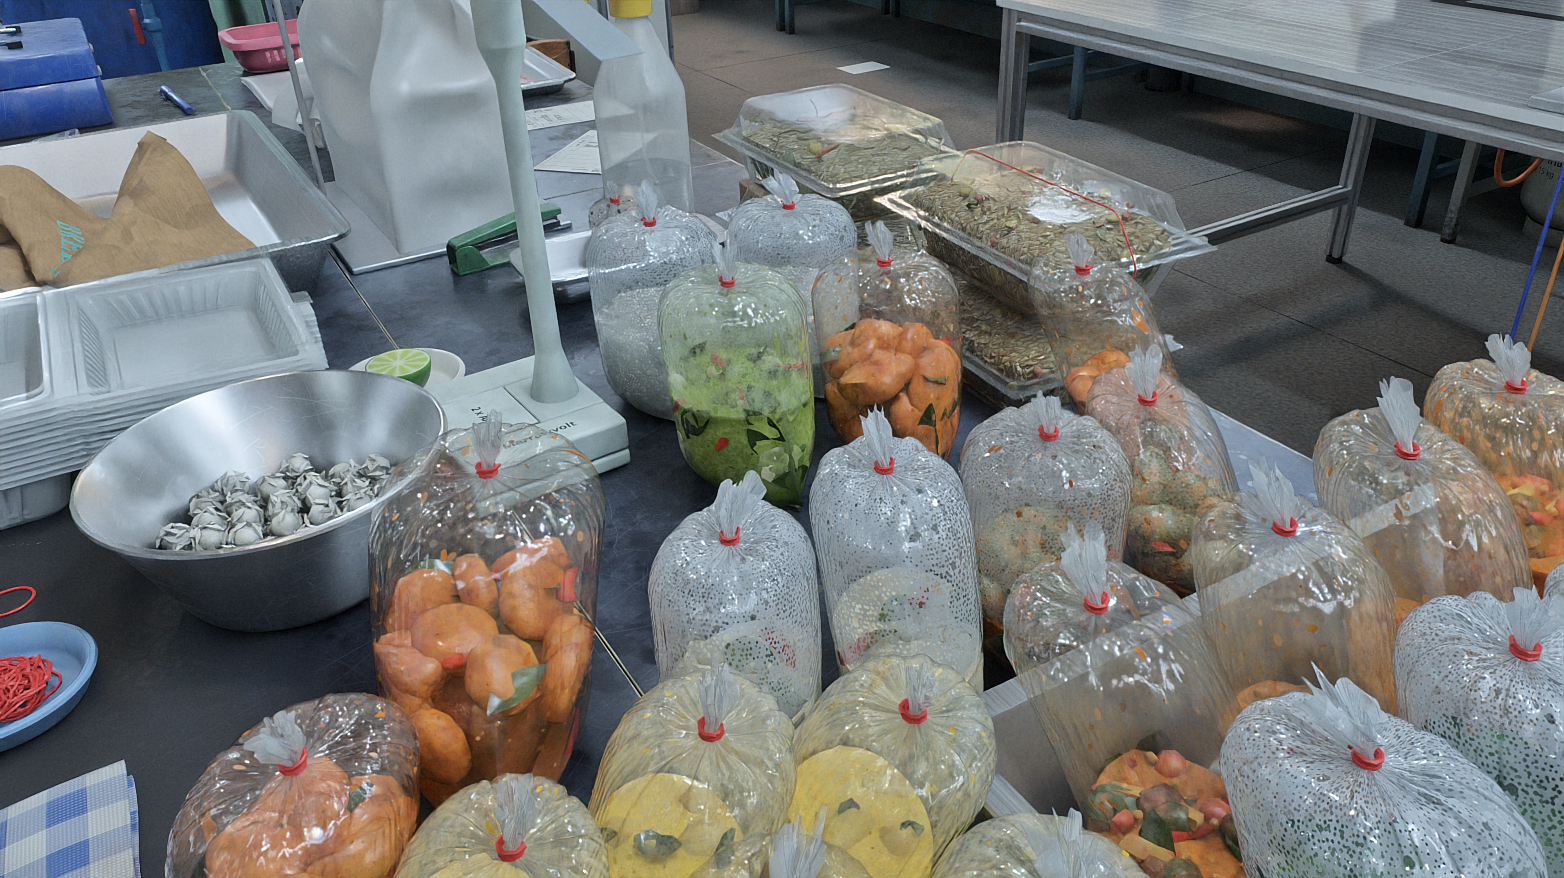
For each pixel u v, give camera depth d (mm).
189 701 544
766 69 5472
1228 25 2023
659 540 642
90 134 1181
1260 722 334
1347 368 2734
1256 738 332
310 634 583
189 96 1553
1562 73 1677
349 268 994
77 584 625
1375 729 314
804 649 454
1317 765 320
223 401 652
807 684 460
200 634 585
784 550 449
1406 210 3607
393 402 656
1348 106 1753
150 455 621
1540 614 354
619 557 630
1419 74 1699
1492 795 312
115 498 590
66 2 3288
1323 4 2149
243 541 596
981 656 481
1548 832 325
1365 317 2966
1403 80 1673
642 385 737
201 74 1663
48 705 519
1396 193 3740
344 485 638
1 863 458
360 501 619
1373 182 3838
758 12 6659
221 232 1027
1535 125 1524
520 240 668
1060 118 4604
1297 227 3515
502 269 990
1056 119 4594
